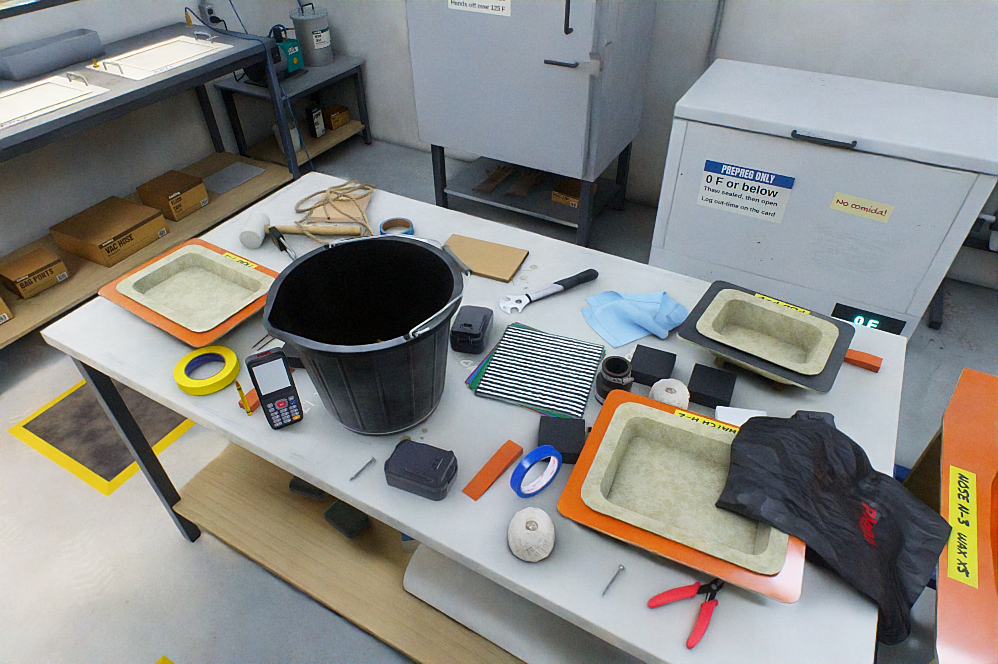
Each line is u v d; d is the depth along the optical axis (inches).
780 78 103.36
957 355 101.33
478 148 118.15
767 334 51.31
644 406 43.37
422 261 46.48
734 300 51.63
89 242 107.98
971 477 43.18
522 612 56.80
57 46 106.58
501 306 56.96
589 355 51.61
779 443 39.58
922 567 38.91
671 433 42.36
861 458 41.64
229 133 149.13
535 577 37.33
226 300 56.02
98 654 67.75
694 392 47.04
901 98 95.90
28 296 103.61
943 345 103.20
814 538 35.48
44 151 115.39
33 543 78.06
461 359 51.89
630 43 107.01
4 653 67.98
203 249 60.20
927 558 39.05
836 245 96.38
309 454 44.60
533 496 41.65
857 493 40.94
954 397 48.89
